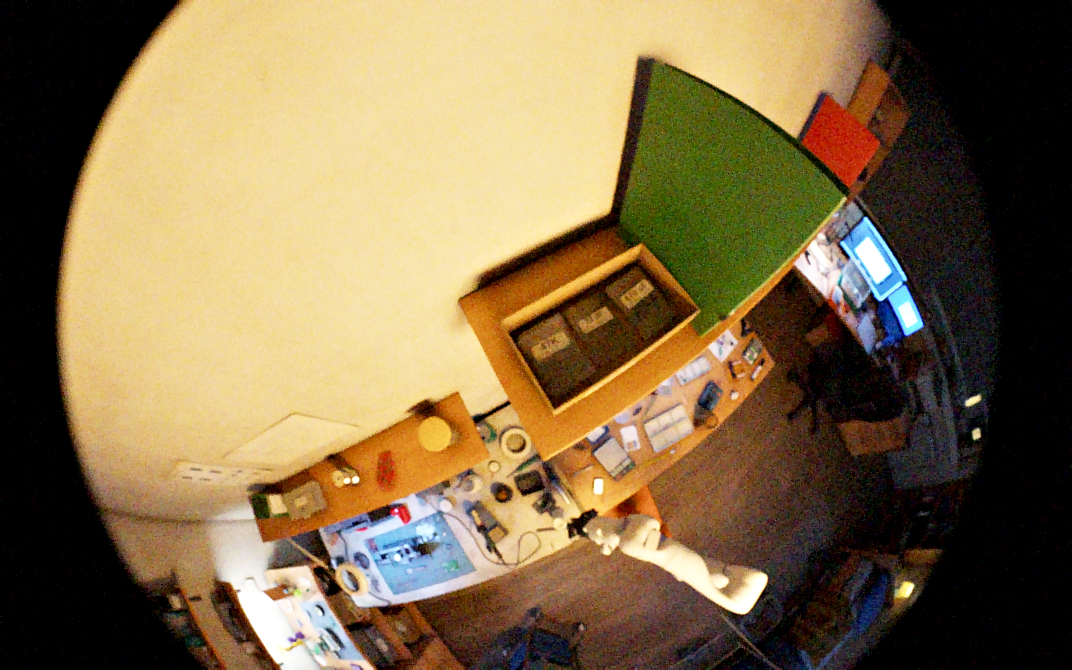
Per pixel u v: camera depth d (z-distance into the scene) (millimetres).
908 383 718
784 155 116
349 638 548
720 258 228
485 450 611
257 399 270
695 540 1280
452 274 318
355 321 287
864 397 794
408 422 647
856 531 846
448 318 391
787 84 246
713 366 1028
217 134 68
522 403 303
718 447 1524
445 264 298
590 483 898
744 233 187
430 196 217
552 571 1306
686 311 306
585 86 187
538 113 196
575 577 1276
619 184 330
